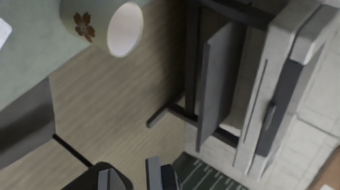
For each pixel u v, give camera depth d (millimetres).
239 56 2089
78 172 2207
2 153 1023
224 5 1665
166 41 2217
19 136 1043
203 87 1853
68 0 562
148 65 2199
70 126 1890
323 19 1458
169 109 2671
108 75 1920
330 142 2262
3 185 1705
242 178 3298
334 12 1486
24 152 1098
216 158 3342
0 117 945
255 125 1989
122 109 2231
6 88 575
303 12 1491
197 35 1960
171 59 2397
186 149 3597
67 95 1736
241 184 3355
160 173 156
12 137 1022
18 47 550
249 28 2032
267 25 1592
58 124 1800
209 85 1943
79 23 564
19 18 523
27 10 527
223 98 2271
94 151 2228
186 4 2170
